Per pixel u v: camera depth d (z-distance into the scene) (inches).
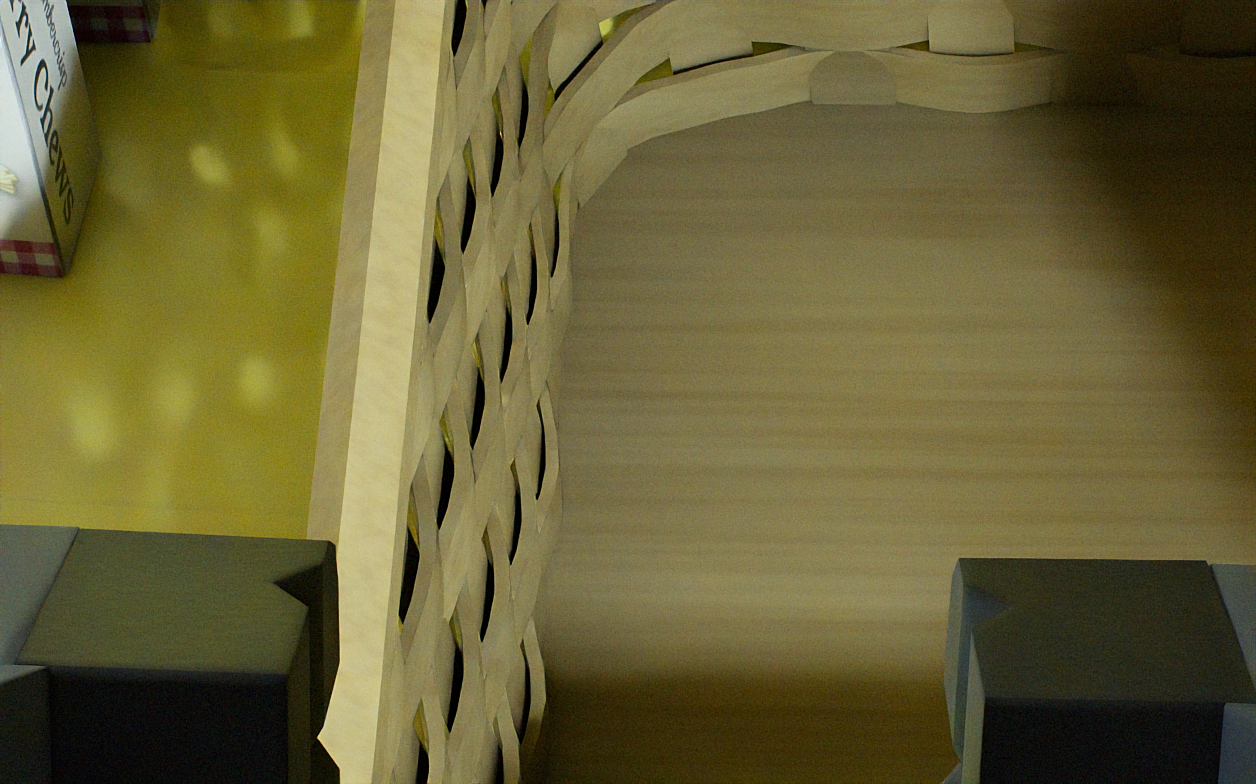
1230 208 19.98
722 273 19.82
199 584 5.16
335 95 20.95
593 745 18.05
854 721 18.09
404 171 15.54
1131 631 5.08
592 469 19.06
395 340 15.02
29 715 4.81
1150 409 19.18
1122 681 4.90
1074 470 18.96
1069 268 19.77
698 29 20.09
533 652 17.92
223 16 21.35
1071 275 19.74
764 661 18.32
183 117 20.89
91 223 20.44
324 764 5.58
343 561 14.26
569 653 18.38
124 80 21.08
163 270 20.22
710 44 20.18
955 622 5.38
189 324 19.98
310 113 20.88
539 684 17.81
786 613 18.49
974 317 19.59
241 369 19.78
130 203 20.52
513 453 17.96
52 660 4.86
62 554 5.26
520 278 18.50
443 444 16.38
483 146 17.78
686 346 19.53
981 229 19.95
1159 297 19.63
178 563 5.24
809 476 18.99
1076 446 19.05
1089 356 19.40
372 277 15.11
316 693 5.31
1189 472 18.93
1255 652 5.00
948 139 20.35
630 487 18.99
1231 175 20.12
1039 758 4.86
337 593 5.52
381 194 15.38
